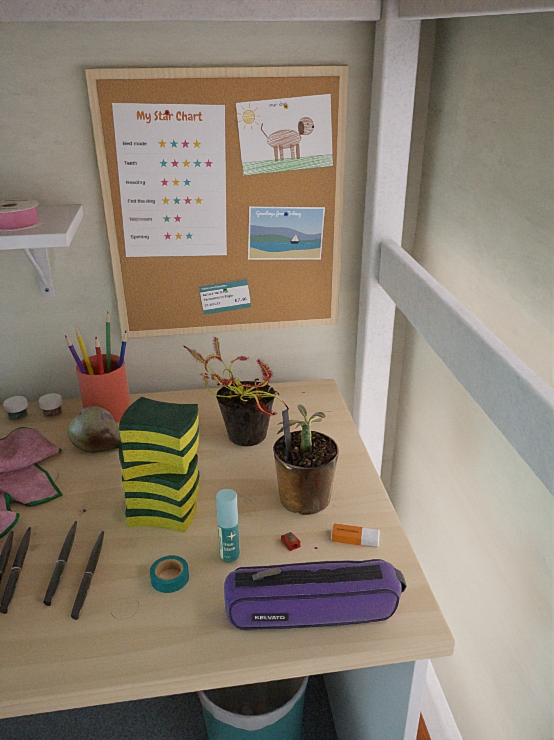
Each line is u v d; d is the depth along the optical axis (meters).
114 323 1.125
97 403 1.040
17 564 0.767
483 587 0.955
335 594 0.675
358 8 0.895
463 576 1.029
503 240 0.814
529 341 0.769
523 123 0.745
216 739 1.157
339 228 1.089
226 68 0.944
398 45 0.908
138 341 1.148
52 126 0.958
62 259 1.057
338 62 0.976
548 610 0.772
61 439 1.023
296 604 0.671
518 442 0.638
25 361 1.134
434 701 0.959
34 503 0.874
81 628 0.697
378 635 0.687
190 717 1.332
